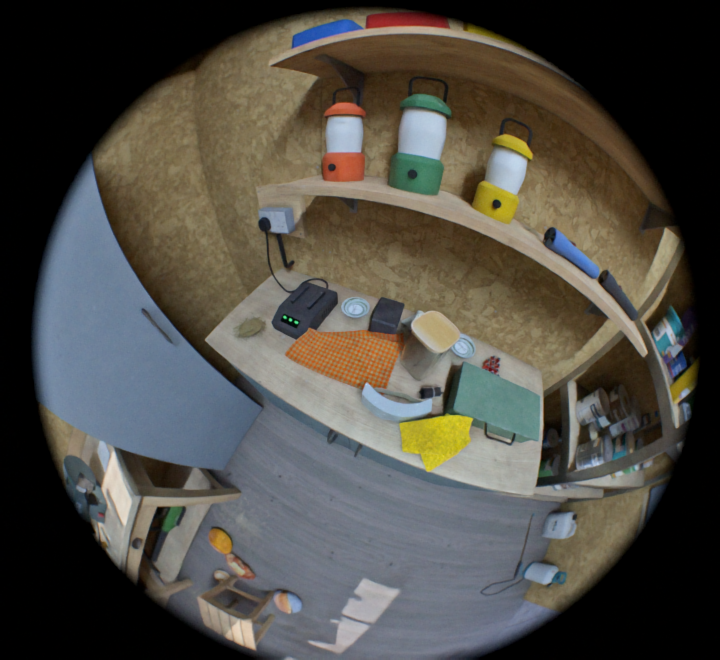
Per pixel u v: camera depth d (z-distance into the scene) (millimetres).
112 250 163
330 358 552
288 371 523
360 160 283
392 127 264
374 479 1054
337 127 216
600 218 154
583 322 349
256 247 784
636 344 131
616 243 152
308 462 1091
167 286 624
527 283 401
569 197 184
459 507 917
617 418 263
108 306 203
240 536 689
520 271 391
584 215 184
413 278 583
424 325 437
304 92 206
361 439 431
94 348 169
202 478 743
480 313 554
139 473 293
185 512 558
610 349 291
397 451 416
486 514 856
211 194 596
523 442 413
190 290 772
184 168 383
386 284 651
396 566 676
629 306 150
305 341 564
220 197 599
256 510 839
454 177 310
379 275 634
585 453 283
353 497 977
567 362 469
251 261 886
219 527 685
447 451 370
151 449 395
